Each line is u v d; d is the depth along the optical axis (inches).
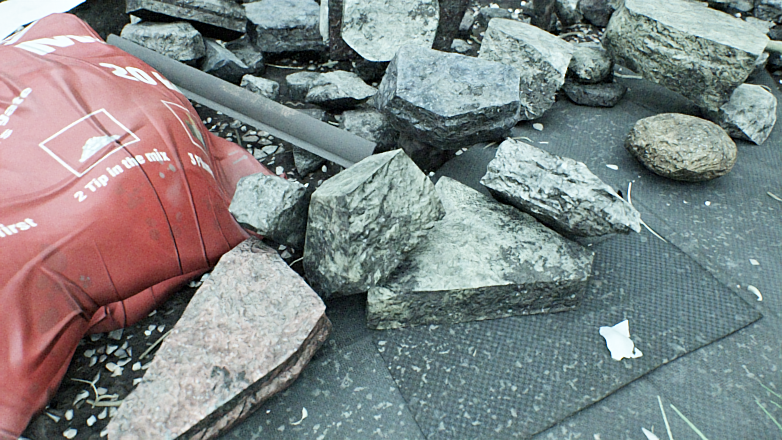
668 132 20.09
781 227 18.91
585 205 15.10
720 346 15.23
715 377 14.47
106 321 14.90
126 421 12.09
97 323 14.67
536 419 13.60
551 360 14.85
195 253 16.60
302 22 28.15
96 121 15.20
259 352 13.28
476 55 30.70
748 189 20.59
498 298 15.52
